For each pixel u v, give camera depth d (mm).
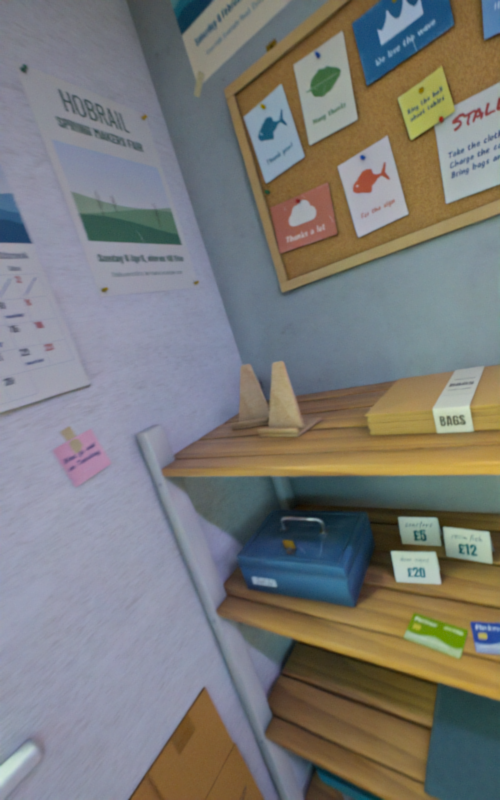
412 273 749
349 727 809
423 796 667
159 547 749
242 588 814
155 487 760
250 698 829
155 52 874
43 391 594
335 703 865
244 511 982
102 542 653
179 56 847
